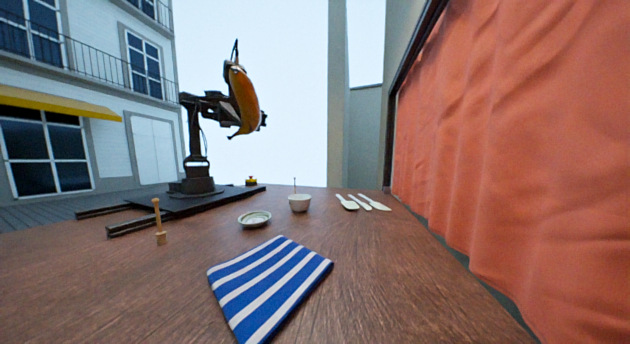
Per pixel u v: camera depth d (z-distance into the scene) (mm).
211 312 168
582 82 116
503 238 186
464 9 278
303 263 240
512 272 177
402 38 836
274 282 204
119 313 163
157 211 304
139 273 225
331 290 198
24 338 131
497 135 195
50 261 244
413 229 374
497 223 192
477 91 245
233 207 563
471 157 257
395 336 143
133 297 184
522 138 169
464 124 268
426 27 374
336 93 1590
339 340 141
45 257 254
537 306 139
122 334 142
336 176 1708
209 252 282
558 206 130
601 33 104
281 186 1033
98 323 151
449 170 320
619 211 92
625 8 91
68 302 172
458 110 298
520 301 163
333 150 1680
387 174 826
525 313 151
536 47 155
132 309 168
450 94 314
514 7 173
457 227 281
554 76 142
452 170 313
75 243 303
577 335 106
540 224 150
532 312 143
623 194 91
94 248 287
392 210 520
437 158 350
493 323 150
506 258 183
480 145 243
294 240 327
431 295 187
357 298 186
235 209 540
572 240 117
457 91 299
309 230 374
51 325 145
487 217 205
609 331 92
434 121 404
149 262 251
